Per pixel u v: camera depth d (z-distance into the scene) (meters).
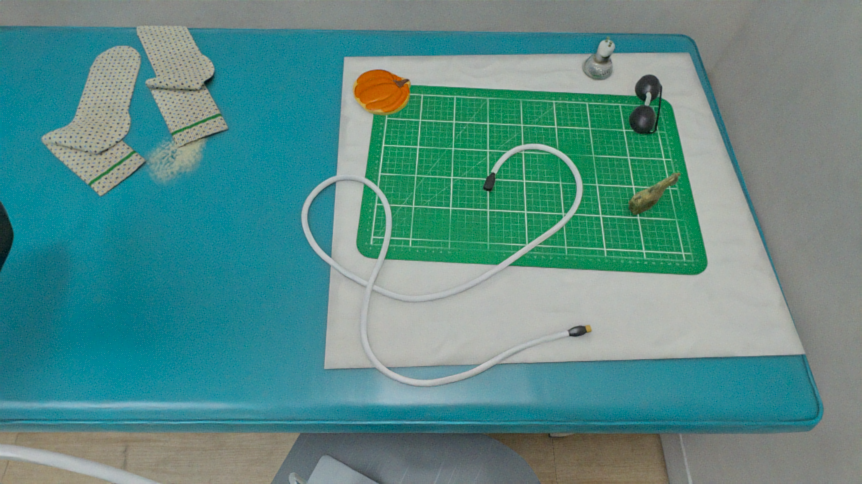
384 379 0.516
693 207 0.612
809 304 0.688
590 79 0.713
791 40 0.725
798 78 0.711
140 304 0.550
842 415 0.633
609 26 0.838
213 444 1.088
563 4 0.799
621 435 1.110
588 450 1.095
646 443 1.103
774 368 0.529
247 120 0.674
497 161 0.640
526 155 0.645
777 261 0.751
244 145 0.654
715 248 0.589
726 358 0.533
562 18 0.823
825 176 0.662
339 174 0.630
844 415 0.630
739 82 0.845
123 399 0.503
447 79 0.709
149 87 0.689
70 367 0.517
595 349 0.531
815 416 0.513
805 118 0.698
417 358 0.523
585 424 0.506
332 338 0.531
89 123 0.653
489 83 0.706
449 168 0.634
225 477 1.058
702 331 0.542
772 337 0.540
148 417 0.501
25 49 0.729
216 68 0.715
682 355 0.529
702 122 0.679
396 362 0.521
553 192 0.619
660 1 0.794
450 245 0.583
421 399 0.508
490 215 0.602
